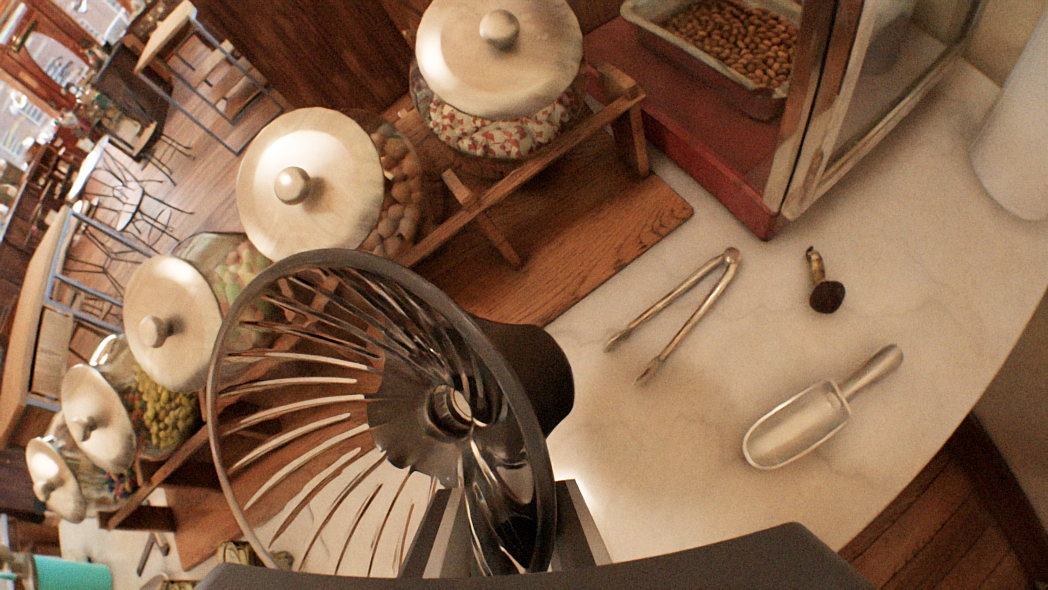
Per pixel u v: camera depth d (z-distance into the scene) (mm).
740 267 382
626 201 435
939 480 809
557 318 425
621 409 372
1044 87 179
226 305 385
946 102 352
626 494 342
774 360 341
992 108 270
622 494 343
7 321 1324
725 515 308
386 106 2155
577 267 425
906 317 307
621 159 449
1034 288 252
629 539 326
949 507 765
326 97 1926
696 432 343
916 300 307
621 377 383
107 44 3389
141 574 481
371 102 2088
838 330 329
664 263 409
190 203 2686
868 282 332
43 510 2220
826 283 320
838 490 281
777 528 52
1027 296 254
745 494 309
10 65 3594
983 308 275
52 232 1247
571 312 422
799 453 289
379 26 1791
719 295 380
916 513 805
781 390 330
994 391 607
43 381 952
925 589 703
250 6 1387
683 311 386
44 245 1262
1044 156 210
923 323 298
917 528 787
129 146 3394
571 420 383
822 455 297
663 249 415
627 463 352
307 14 1560
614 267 412
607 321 407
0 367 2488
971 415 699
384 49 1898
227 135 2881
